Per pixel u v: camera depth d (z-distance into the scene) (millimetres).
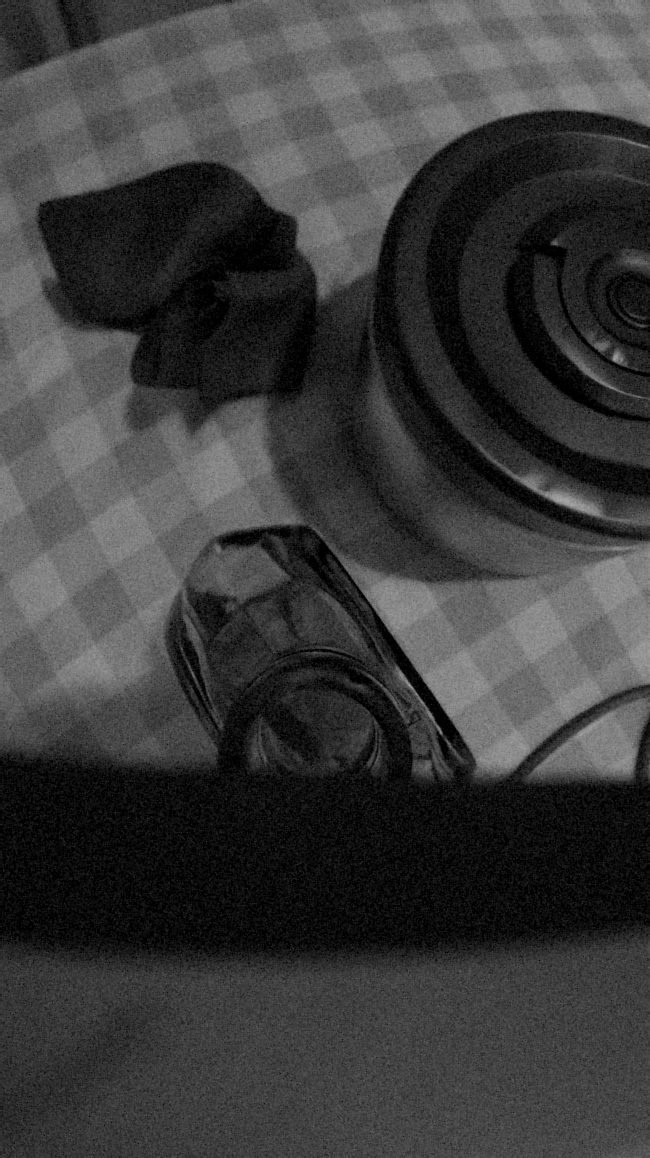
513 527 191
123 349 193
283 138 210
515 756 296
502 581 288
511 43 256
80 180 164
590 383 171
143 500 207
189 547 219
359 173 232
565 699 307
